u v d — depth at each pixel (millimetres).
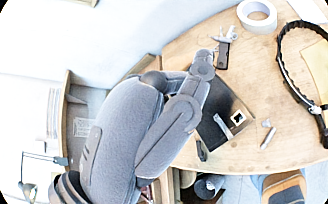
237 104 138
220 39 239
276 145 143
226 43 240
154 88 65
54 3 122
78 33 290
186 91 70
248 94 209
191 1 245
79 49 376
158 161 52
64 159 368
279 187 217
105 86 835
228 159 221
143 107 58
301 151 91
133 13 279
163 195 381
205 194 850
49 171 383
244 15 174
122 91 66
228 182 885
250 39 201
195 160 288
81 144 645
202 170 266
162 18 315
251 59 203
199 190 900
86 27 279
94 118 772
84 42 347
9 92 222
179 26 356
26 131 325
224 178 933
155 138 54
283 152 126
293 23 85
